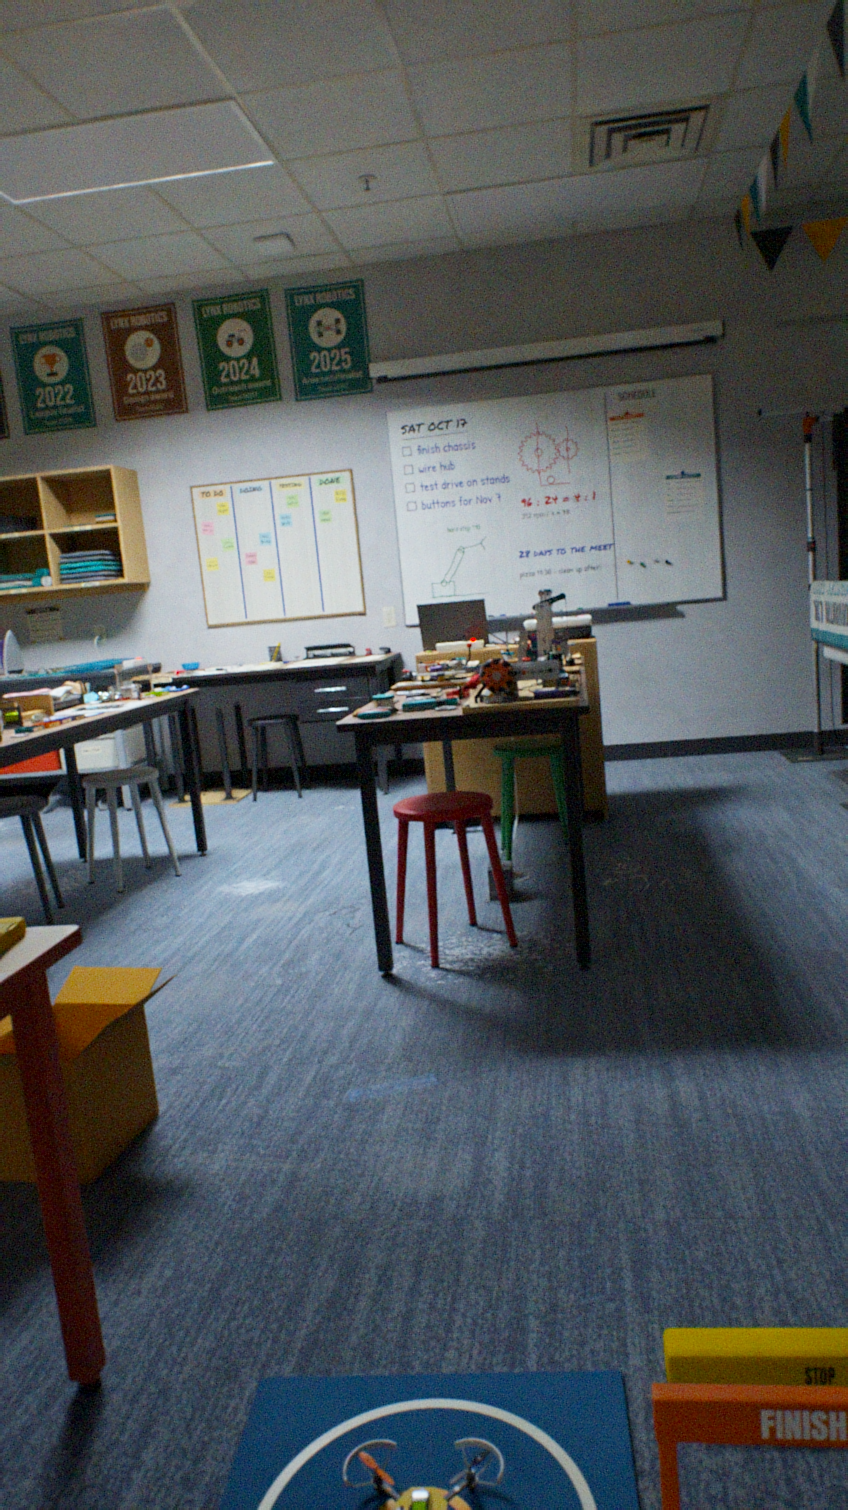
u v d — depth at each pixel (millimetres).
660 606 5919
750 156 4771
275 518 6113
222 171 4384
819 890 3386
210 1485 1291
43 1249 1814
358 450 5998
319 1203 1877
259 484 6093
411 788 5820
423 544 6025
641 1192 1821
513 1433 1321
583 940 2858
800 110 3556
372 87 3805
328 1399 1405
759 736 5963
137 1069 2194
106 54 3422
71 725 3442
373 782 2870
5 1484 1321
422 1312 1568
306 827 5052
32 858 3718
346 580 6118
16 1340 1587
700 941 3021
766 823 4318
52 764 5988
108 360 6099
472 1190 1874
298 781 5824
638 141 4426
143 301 6021
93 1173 2019
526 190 4917
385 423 5953
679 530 5825
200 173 4388
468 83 3841
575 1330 1501
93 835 4310
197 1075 2443
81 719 3620
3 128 3861
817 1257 1610
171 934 3546
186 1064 2508
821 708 5894
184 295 5984
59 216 4737
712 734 5998
